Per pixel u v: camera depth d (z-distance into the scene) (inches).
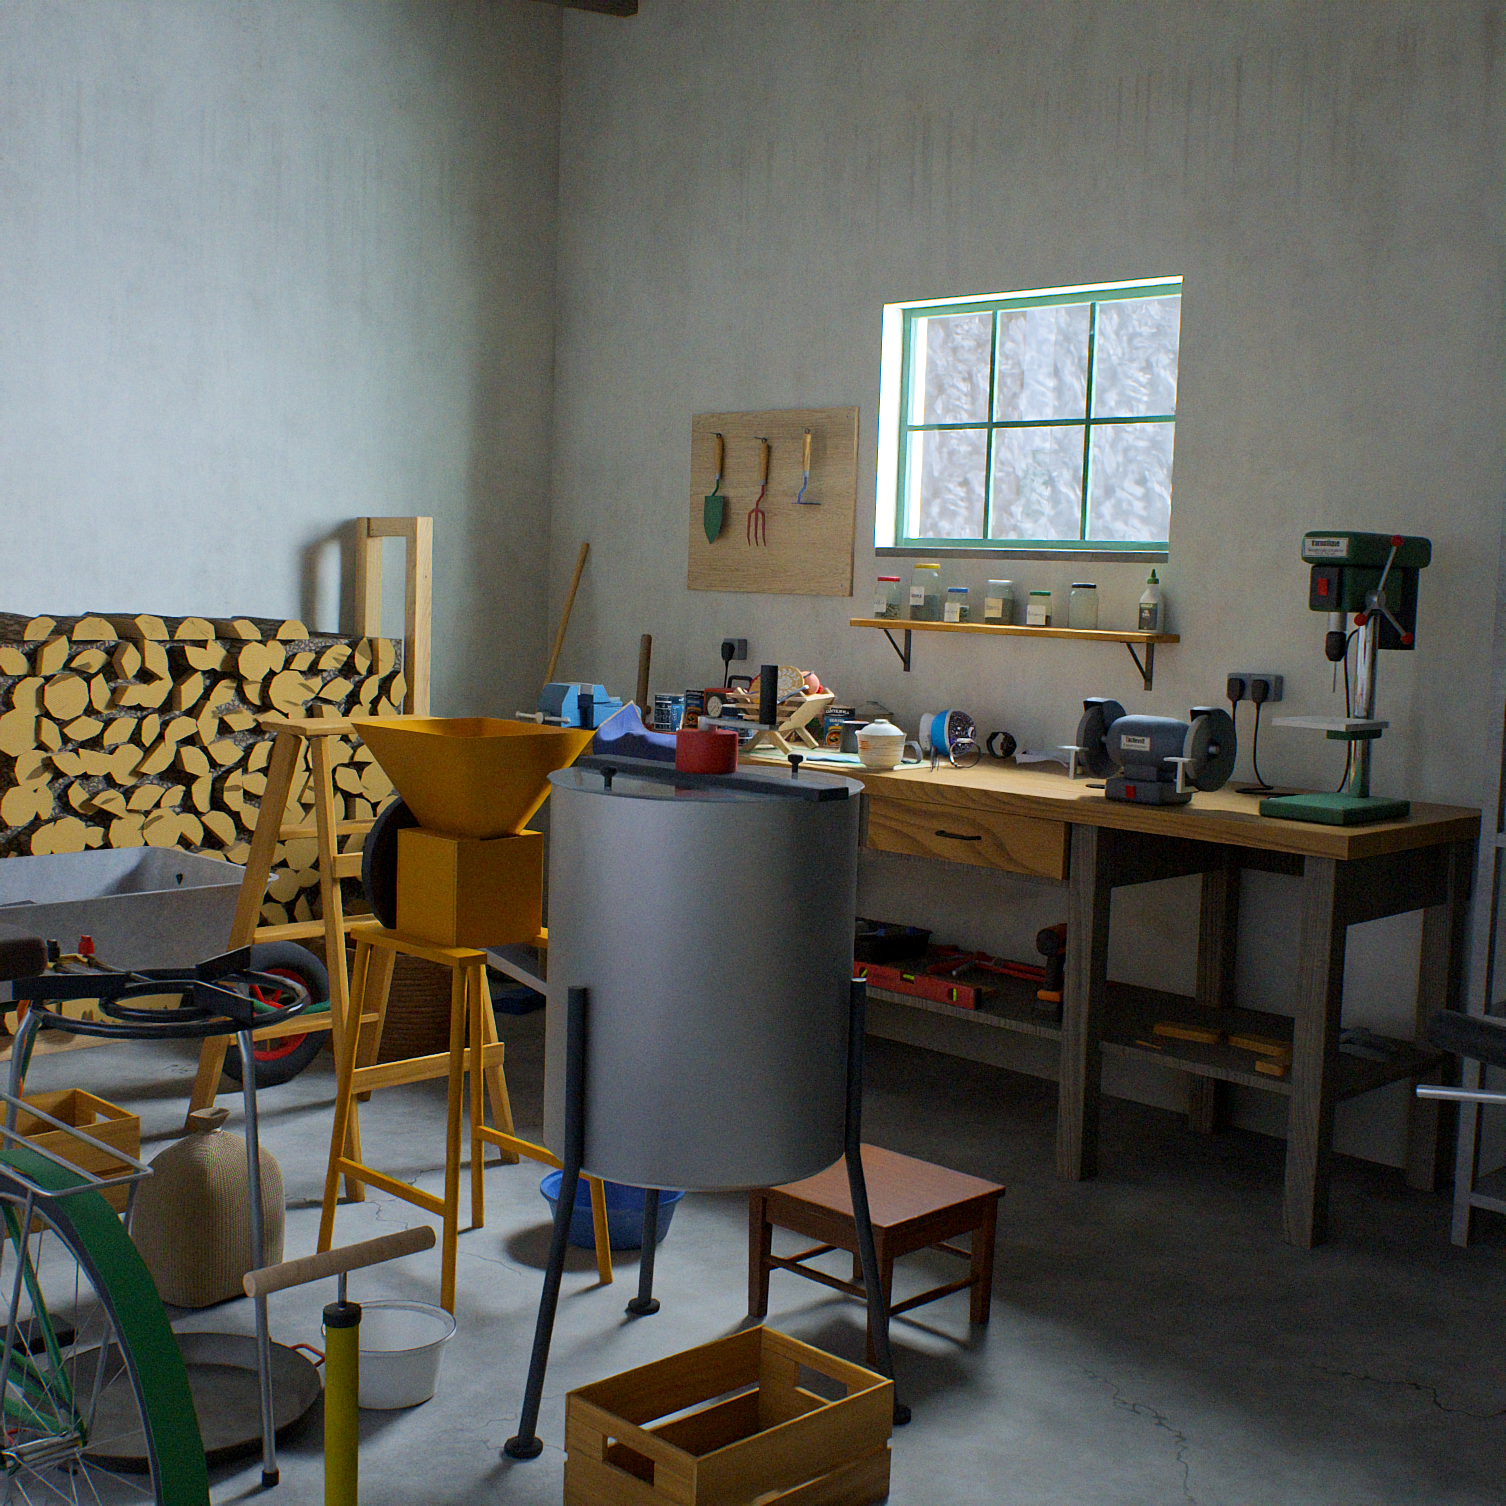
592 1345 131.68
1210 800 170.75
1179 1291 145.13
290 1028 178.32
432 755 134.83
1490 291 168.23
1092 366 202.57
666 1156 113.89
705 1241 152.97
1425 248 172.28
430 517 230.36
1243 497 186.56
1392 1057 167.84
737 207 233.72
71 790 201.64
